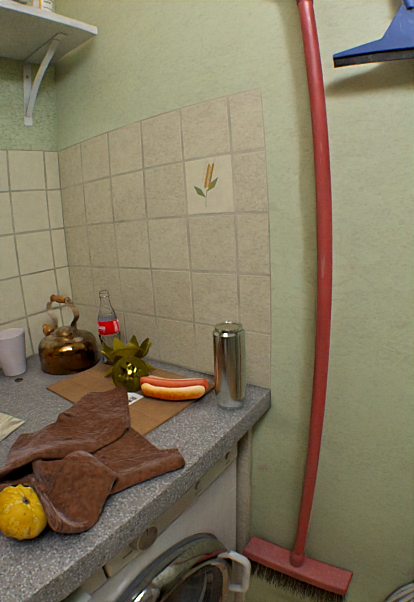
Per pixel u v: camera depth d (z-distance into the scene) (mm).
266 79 521
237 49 533
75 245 936
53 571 290
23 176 827
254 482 749
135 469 440
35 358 890
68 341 793
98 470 411
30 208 857
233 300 671
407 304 480
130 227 791
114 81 718
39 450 440
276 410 670
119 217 806
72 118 832
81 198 876
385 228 476
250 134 566
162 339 813
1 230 800
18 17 548
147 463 458
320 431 568
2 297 823
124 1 642
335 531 643
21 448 489
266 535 767
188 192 674
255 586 844
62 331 810
